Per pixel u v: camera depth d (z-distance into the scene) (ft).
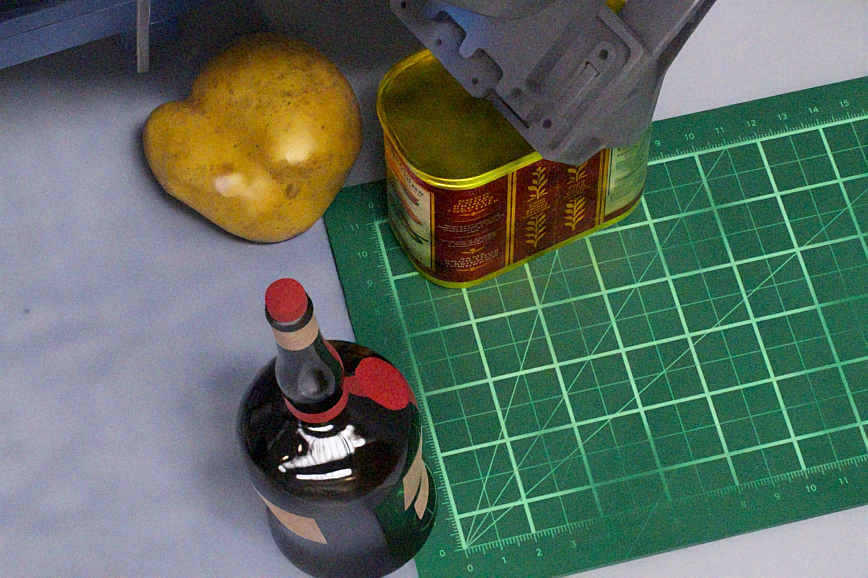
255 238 3.177
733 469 3.090
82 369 3.179
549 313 3.196
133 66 3.393
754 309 3.195
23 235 3.272
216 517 3.081
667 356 3.165
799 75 3.374
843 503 3.067
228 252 3.256
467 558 3.040
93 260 3.253
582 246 3.241
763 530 3.064
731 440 3.109
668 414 3.127
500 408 3.134
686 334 3.179
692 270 3.222
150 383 3.168
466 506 3.072
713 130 3.321
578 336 3.180
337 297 3.223
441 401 3.139
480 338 3.180
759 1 3.431
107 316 3.214
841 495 3.072
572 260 3.231
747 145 3.309
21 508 3.090
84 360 3.185
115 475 3.109
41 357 3.188
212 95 3.162
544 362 3.163
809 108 3.335
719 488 3.079
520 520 3.062
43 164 3.322
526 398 3.140
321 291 3.227
